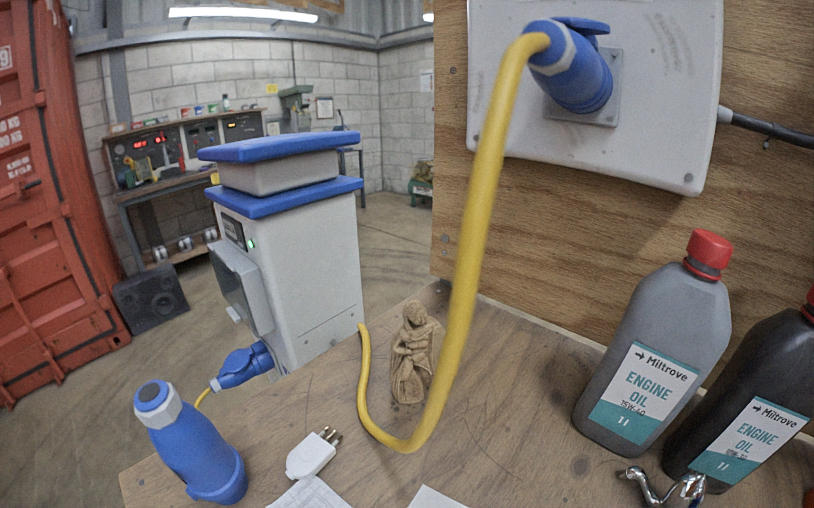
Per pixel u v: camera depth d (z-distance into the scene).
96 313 1.358
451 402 0.317
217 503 0.207
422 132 3.785
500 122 0.101
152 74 1.954
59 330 1.179
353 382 0.351
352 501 0.221
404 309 0.272
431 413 0.161
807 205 0.105
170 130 2.192
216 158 0.417
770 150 0.124
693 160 0.171
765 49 0.091
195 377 1.370
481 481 0.230
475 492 0.222
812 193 0.098
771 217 0.142
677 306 0.159
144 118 2.069
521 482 0.223
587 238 0.319
